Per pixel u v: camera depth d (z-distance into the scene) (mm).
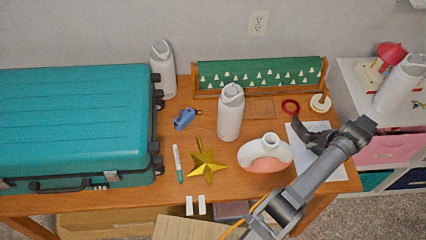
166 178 1072
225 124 1056
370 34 1250
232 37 1204
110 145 887
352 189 1066
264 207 734
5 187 940
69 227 1463
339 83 1300
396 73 1021
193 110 1170
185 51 1244
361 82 1229
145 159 910
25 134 900
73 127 917
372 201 1828
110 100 973
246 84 1220
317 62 1200
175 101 1250
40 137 893
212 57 1283
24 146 879
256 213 721
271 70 1192
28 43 1149
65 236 1523
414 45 1321
